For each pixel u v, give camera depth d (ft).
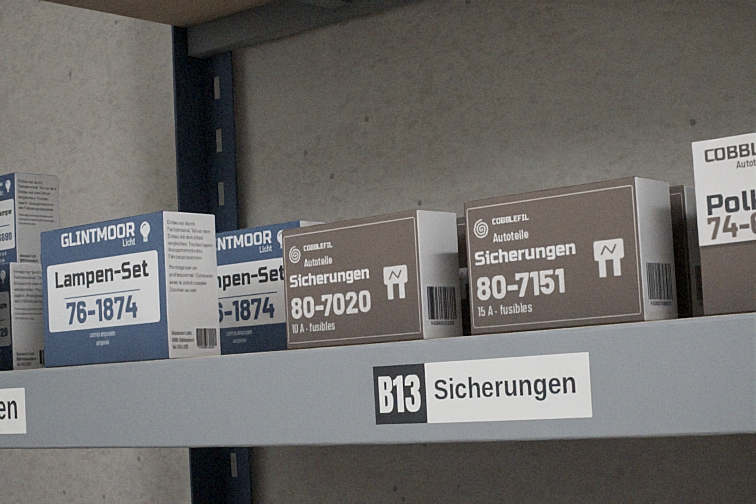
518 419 2.006
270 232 2.927
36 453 5.152
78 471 4.994
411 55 4.090
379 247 2.280
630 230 1.987
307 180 4.332
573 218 2.047
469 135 3.950
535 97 3.814
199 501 4.382
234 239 2.991
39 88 5.205
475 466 3.902
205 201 4.524
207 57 4.560
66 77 5.104
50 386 2.686
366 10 4.085
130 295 2.657
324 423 2.239
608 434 1.913
